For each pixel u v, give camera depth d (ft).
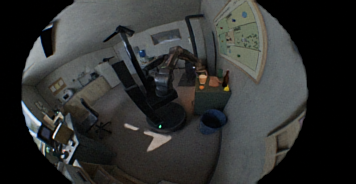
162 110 3.838
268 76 0.522
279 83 0.292
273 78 0.410
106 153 1.868
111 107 6.304
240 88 1.627
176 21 5.569
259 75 0.725
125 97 7.269
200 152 2.162
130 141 3.231
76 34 1.544
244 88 1.405
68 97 4.630
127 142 3.180
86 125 2.786
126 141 3.240
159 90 1.932
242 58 1.213
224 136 2.039
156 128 2.995
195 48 5.083
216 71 4.536
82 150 1.018
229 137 1.632
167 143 2.921
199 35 6.300
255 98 0.930
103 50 9.045
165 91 1.920
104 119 5.034
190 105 4.684
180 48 1.669
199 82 3.234
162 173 1.540
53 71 2.691
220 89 2.518
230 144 1.355
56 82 3.411
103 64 8.317
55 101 3.315
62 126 1.047
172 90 2.136
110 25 3.006
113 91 9.425
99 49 8.301
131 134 3.639
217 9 0.818
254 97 0.968
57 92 3.647
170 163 1.981
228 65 2.363
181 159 2.077
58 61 2.432
